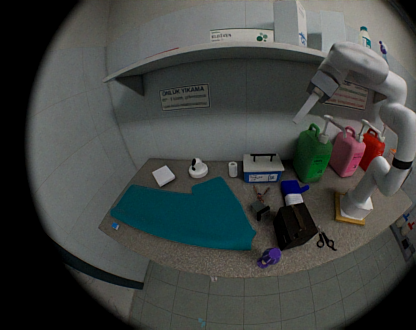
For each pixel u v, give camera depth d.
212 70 0.530
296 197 0.461
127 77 0.414
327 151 0.481
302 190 0.503
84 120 0.363
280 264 0.267
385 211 0.293
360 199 0.318
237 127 0.673
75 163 0.294
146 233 0.331
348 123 0.633
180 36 0.434
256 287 0.589
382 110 0.211
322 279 0.518
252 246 0.336
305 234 0.262
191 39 0.447
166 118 0.649
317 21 0.364
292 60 0.473
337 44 0.168
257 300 0.472
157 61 0.337
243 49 0.339
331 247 0.271
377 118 0.590
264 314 0.336
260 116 0.641
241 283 0.632
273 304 0.417
